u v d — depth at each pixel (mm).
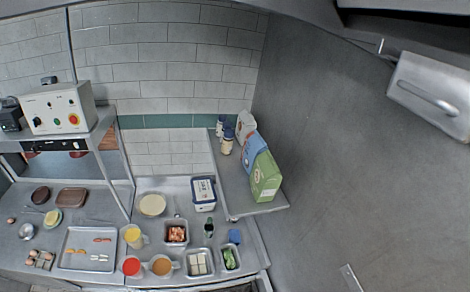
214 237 972
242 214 597
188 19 674
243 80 932
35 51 492
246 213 602
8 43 401
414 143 218
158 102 889
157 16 628
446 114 84
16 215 651
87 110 554
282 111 710
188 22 683
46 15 425
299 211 596
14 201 716
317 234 489
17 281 648
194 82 875
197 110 978
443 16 115
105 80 730
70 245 679
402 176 242
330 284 389
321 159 495
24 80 538
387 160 280
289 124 664
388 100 270
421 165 203
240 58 851
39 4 108
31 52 484
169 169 1195
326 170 472
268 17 739
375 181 308
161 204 1050
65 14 333
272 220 800
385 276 232
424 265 160
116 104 824
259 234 926
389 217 260
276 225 760
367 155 333
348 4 173
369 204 318
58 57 565
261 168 606
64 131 531
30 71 531
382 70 272
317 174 512
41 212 757
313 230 511
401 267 203
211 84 904
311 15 214
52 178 965
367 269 283
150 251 821
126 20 595
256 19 736
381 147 295
